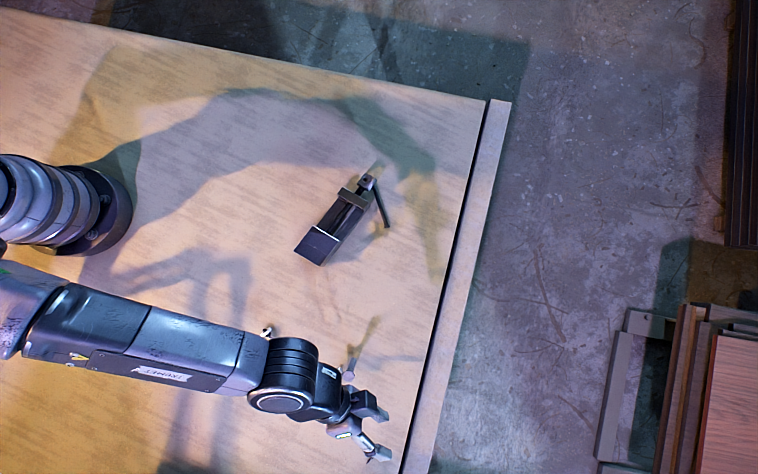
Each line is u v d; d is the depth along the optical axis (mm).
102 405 755
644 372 1645
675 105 1788
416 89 841
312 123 827
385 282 789
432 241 800
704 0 1852
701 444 1084
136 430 750
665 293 1685
